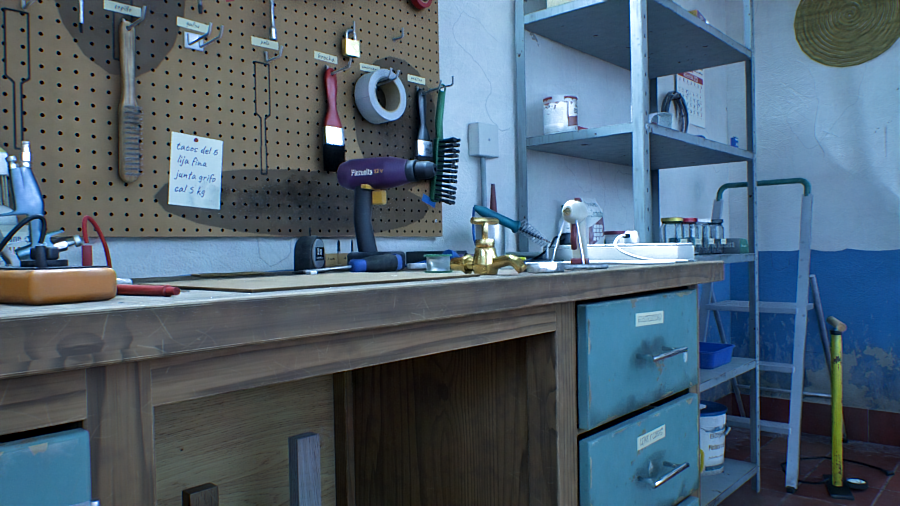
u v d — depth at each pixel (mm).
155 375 598
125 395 579
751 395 2441
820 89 3075
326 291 684
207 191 1254
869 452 2838
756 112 3263
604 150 2091
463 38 1844
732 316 3362
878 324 2943
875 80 2929
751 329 2437
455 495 1262
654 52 2299
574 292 1035
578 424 1174
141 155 1163
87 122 1097
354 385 1447
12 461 497
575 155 2196
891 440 2915
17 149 1021
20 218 1024
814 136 3096
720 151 2163
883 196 2920
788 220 3179
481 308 866
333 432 1464
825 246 3077
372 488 1417
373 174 1298
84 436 535
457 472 1257
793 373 2520
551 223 2163
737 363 2341
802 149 3131
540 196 2117
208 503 1059
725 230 3325
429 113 1706
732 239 2364
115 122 1131
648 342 1287
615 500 1187
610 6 1846
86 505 534
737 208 3334
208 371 636
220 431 1265
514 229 1601
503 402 1183
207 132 1256
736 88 3323
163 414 1183
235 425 1288
